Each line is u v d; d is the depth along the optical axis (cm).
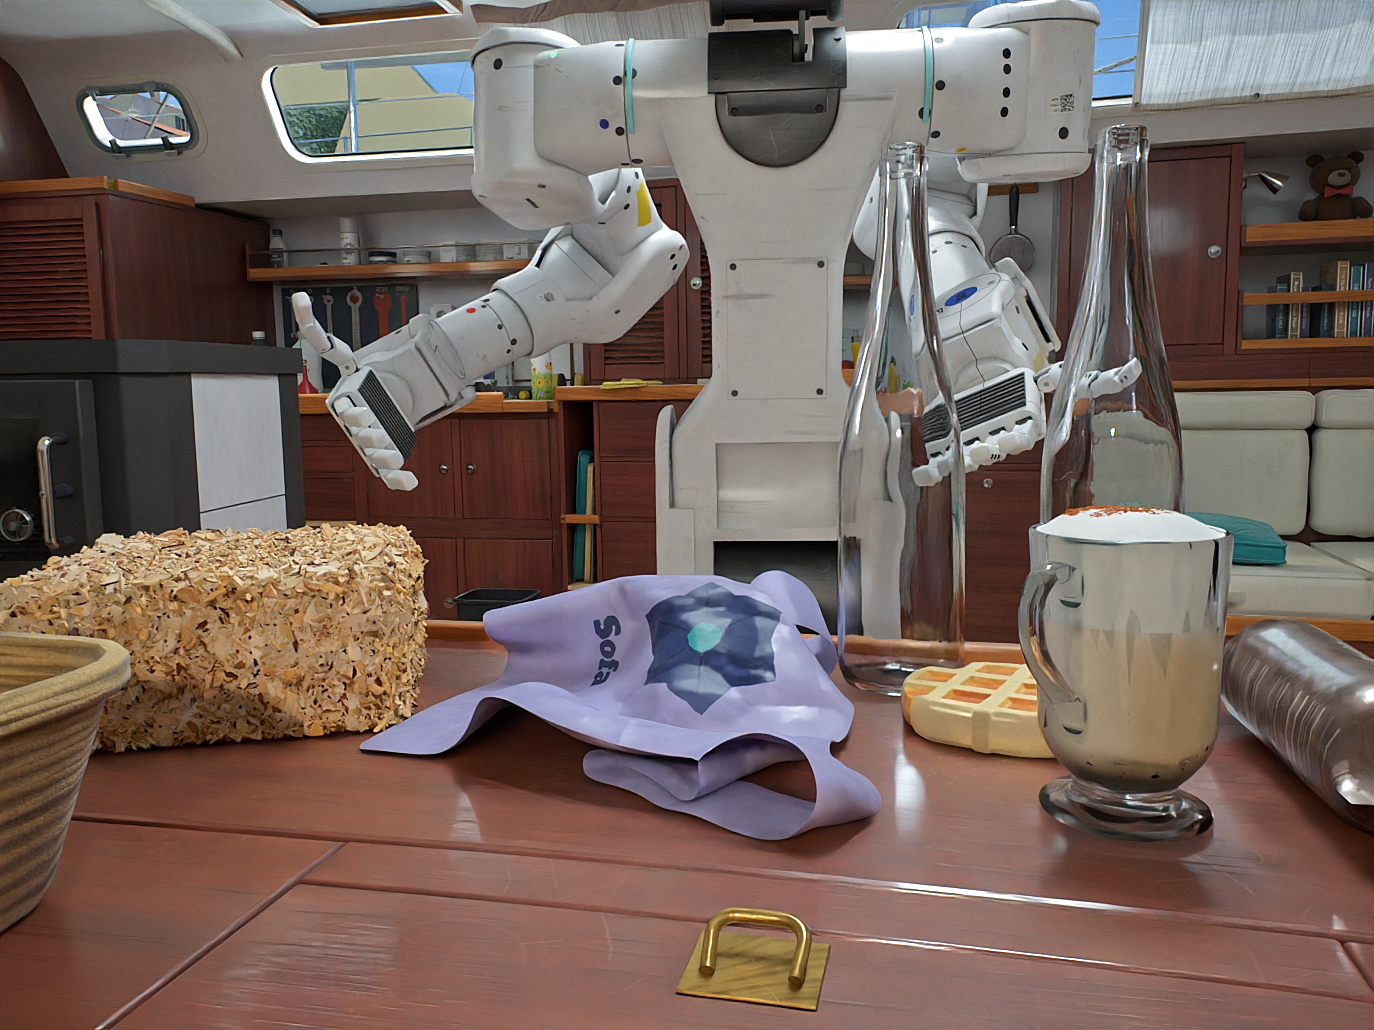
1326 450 298.4
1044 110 93.2
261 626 60.0
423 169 349.5
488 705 56.2
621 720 52.0
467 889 42.0
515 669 71.0
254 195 367.4
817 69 89.7
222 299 380.7
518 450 330.0
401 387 100.3
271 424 169.8
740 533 99.0
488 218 385.6
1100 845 45.2
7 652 45.6
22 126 359.5
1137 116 299.2
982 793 50.8
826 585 98.8
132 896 42.2
